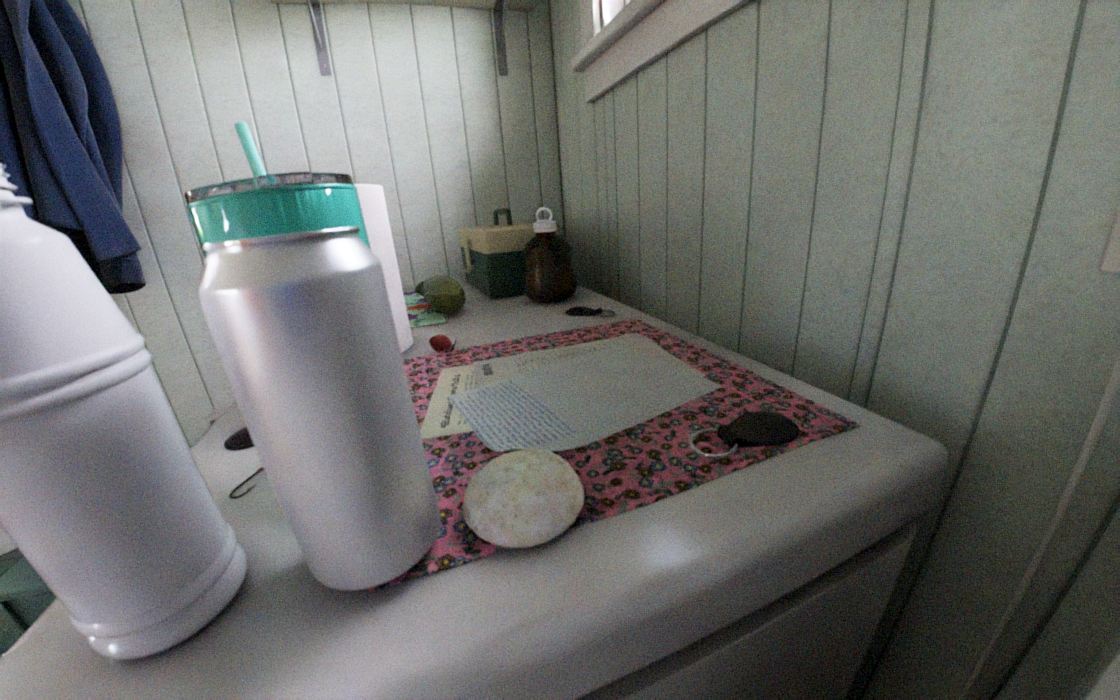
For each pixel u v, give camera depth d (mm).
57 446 111
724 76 485
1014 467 276
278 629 156
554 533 193
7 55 533
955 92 270
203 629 154
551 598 168
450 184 1004
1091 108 203
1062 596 253
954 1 254
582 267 1073
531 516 191
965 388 303
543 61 989
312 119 851
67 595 122
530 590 173
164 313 852
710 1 458
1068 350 237
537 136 1044
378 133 909
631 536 199
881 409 377
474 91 955
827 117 371
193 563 150
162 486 141
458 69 927
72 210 616
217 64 751
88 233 636
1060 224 230
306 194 191
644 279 775
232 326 121
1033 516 267
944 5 261
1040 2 212
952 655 334
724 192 529
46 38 573
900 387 356
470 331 571
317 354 132
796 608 223
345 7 804
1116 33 186
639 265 786
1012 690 287
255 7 744
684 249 636
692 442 265
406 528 171
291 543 203
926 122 293
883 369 369
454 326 603
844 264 387
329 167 894
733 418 297
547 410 326
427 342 535
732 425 283
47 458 110
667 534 198
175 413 922
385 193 955
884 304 357
